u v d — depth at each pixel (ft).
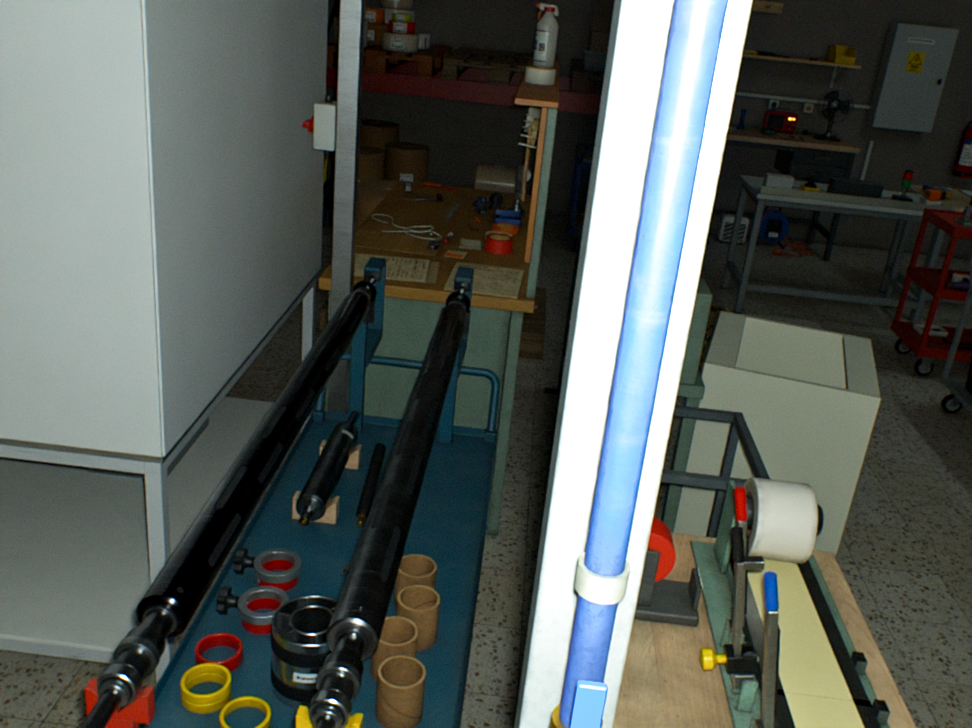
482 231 12.186
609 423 1.507
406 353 10.265
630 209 1.534
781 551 5.198
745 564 4.104
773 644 3.832
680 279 1.573
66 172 5.961
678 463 9.302
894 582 10.775
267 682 5.825
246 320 8.372
